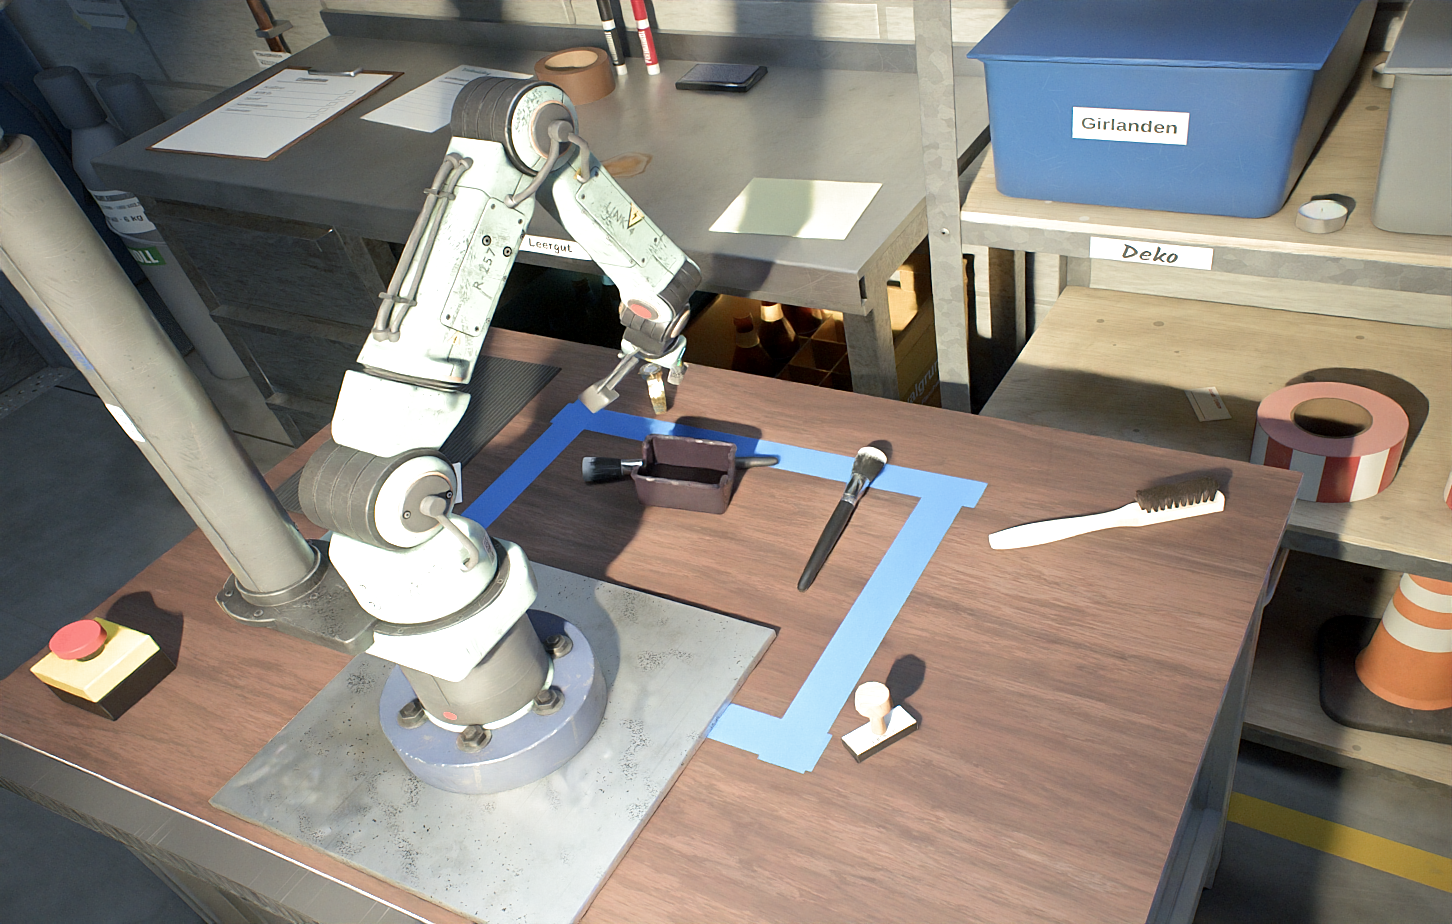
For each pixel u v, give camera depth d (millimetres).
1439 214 1094
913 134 1538
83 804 1033
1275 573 1573
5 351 3011
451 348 819
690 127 1655
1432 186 1078
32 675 1158
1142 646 992
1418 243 1108
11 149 667
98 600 2384
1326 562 1861
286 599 894
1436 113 1032
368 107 1875
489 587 886
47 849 1941
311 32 2197
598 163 892
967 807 900
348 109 1876
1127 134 1167
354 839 946
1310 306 1679
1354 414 1414
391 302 810
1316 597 1812
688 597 1108
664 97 1746
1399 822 1650
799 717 984
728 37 1776
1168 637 995
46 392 3020
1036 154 1227
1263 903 1589
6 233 674
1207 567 1048
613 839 910
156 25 2382
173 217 1854
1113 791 894
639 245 952
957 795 909
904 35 1664
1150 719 937
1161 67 1099
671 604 1089
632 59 1876
